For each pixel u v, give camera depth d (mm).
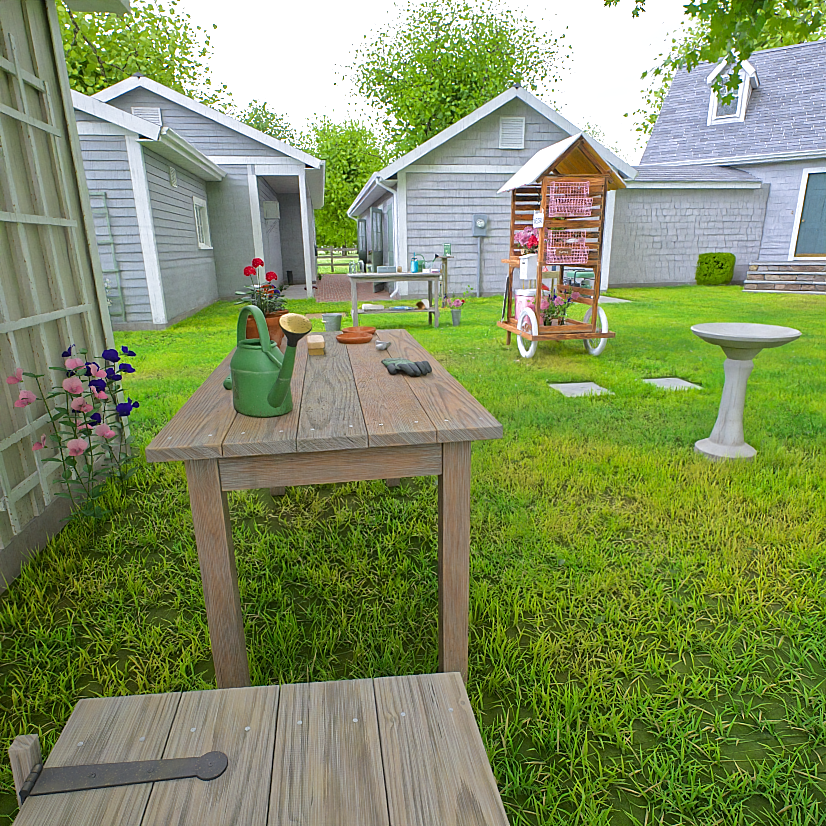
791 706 1385
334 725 695
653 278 14282
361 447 1147
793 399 3986
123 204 7415
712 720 1348
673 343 6255
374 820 582
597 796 1156
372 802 601
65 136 2625
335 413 1288
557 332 5523
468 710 729
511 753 1269
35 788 591
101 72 28807
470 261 11936
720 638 1587
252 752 651
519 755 1264
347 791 611
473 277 12042
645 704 1369
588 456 2983
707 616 1723
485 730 1289
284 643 1612
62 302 2400
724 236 14270
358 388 1513
